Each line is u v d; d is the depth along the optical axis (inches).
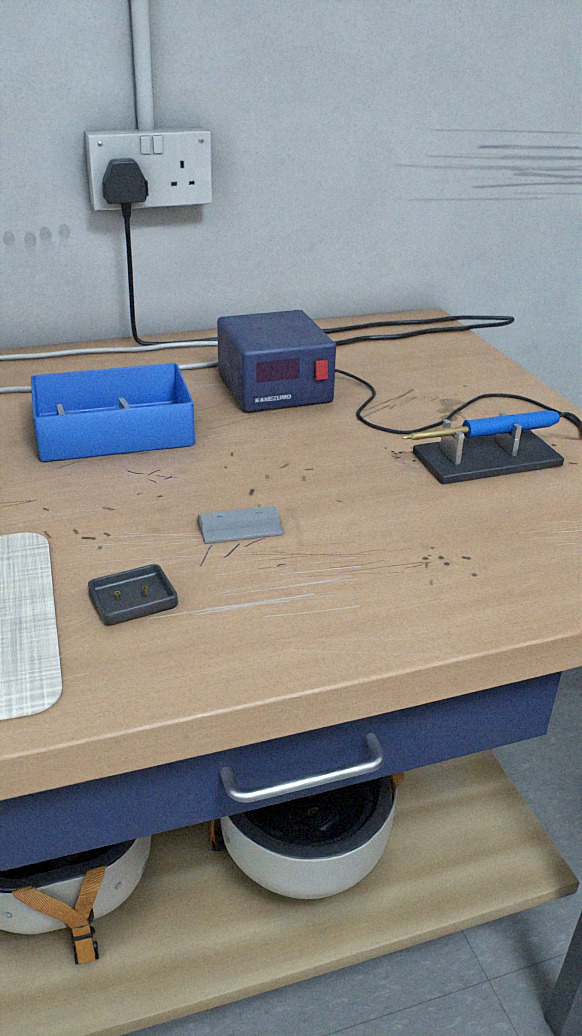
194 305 47.10
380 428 37.88
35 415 34.01
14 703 23.41
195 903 43.43
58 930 41.95
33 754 22.19
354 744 27.83
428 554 30.04
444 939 51.46
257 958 41.04
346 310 50.15
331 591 28.15
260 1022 47.05
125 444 35.38
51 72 39.20
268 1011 47.58
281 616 27.01
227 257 46.32
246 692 24.16
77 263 43.98
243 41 41.10
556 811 59.63
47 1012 38.53
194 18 39.92
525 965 50.14
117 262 44.60
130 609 26.41
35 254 43.10
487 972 49.75
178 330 47.54
